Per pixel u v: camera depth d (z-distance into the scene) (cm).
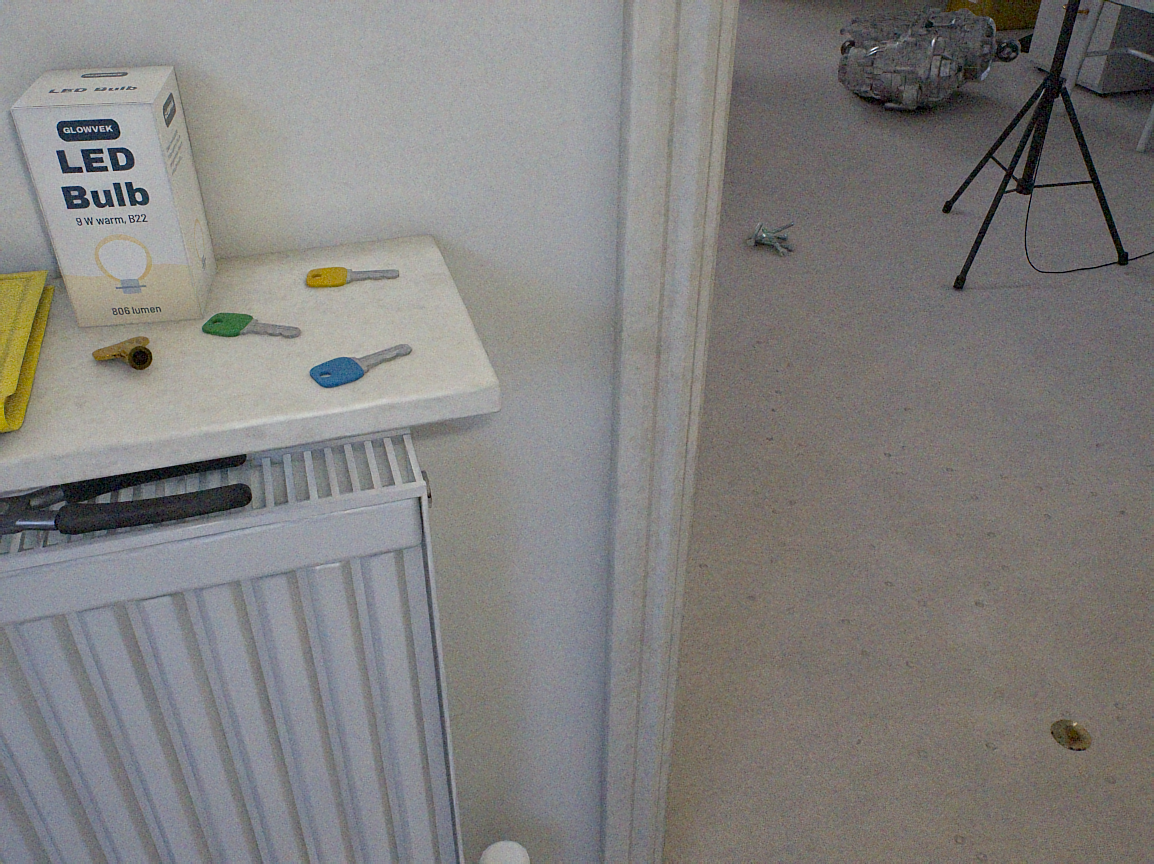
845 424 198.7
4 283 54.0
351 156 58.1
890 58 344.2
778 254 261.3
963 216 281.6
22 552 55.9
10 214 54.5
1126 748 136.5
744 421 199.4
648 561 81.6
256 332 51.7
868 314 235.3
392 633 67.2
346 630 65.8
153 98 47.1
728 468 186.9
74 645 61.0
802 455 190.3
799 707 141.9
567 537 79.3
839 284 247.6
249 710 67.2
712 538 171.0
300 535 60.4
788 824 127.0
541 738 91.9
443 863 84.1
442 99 57.9
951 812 128.4
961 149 325.2
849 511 177.0
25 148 46.9
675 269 67.2
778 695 143.7
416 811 78.1
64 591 57.8
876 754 135.6
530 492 75.7
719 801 129.6
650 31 57.3
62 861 70.7
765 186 299.0
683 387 72.4
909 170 310.0
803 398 206.2
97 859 71.2
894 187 298.8
